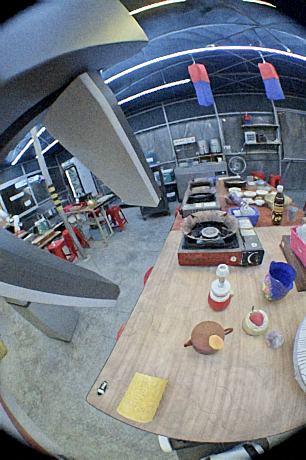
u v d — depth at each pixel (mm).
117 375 273
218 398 164
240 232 589
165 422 131
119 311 1282
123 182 60
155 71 1710
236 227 555
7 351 748
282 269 349
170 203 3653
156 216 3129
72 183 4336
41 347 906
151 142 3494
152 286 573
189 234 595
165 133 3243
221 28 517
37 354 822
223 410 127
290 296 327
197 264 594
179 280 567
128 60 1217
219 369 237
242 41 644
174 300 488
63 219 1917
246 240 531
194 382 225
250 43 618
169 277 596
